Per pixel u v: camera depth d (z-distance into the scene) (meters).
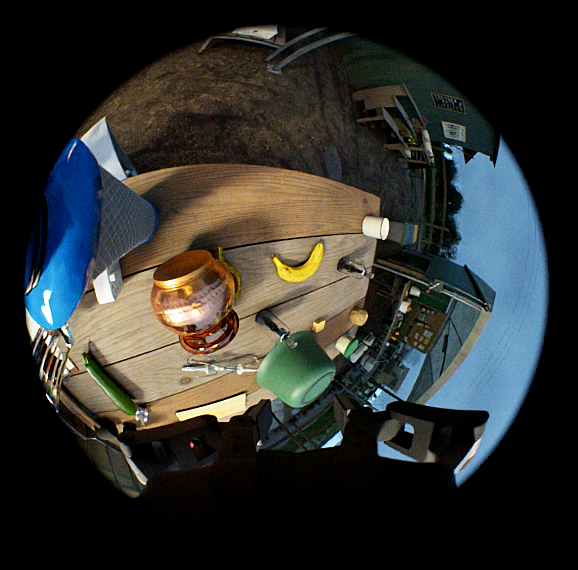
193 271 0.162
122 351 0.195
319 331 0.597
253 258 0.326
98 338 0.152
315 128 1.027
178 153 0.596
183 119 0.478
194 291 0.160
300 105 0.830
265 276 0.360
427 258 3.037
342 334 0.756
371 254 0.658
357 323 0.687
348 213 0.462
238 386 0.435
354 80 0.728
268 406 0.098
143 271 0.200
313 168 1.211
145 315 0.219
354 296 0.683
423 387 2.757
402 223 1.780
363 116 1.257
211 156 0.731
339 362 3.408
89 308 0.133
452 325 2.786
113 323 0.175
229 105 0.579
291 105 0.795
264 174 0.267
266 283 0.369
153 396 0.259
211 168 0.207
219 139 0.697
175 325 0.156
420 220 3.370
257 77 0.492
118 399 0.157
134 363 0.217
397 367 4.225
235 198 0.256
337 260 0.507
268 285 0.374
